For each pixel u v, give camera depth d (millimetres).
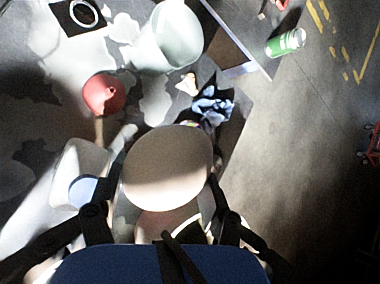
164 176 129
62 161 292
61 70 397
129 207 496
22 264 90
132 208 501
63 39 395
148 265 88
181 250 91
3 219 370
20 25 360
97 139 444
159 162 129
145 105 497
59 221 418
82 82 419
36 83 378
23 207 384
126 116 474
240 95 670
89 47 420
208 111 578
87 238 99
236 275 94
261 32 699
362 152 3226
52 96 393
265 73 733
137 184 134
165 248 97
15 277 86
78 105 418
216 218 140
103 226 106
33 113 380
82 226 103
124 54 459
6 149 364
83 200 225
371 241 4089
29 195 387
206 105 575
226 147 655
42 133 390
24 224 387
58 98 399
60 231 103
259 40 697
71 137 416
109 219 129
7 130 362
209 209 149
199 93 580
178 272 87
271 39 686
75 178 236
